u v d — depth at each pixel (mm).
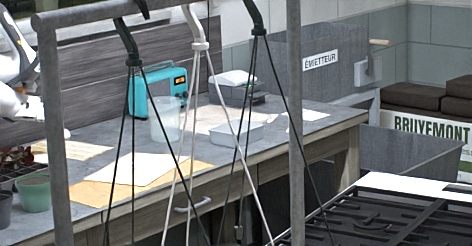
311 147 3471
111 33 3665
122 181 2938
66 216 1352
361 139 4502
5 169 2945
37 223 2637
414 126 4772
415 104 4836
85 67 3539
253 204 4453
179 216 3007
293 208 1764
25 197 2697
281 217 4285
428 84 5218
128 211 2799
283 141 3302
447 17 5056
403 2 5152
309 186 4099
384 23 5045
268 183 4252
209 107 3779
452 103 4674
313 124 3494
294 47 1686
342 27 4423
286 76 4053
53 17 1287
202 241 4226
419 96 4812
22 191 2692
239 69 4243
